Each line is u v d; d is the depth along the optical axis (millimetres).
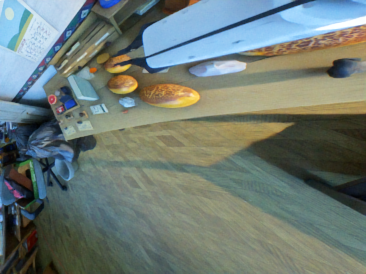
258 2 146
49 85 1048
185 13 182
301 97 325
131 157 977
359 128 590
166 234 857
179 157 808
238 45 157
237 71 356
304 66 328
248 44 154
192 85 407
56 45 702
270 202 661
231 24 151
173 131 827
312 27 137
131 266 997
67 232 1452
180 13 186
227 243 727
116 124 550
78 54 662
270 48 327
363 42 310
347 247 601
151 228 903
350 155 593
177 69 433
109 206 1094
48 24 558
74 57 685
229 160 709
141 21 532
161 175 859
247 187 686
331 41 301
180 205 810
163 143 854
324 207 613
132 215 974
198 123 768
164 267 877
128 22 565
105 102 600
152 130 895
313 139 620
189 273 813
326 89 316
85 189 1279
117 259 1061
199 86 399
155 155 879
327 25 137
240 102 359
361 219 589
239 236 707
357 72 297
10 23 512
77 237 1344
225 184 717
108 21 519
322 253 621
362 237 590
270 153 658
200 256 781
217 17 162
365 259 591
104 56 626
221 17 160
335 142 604
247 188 686
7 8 461
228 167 711
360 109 591
